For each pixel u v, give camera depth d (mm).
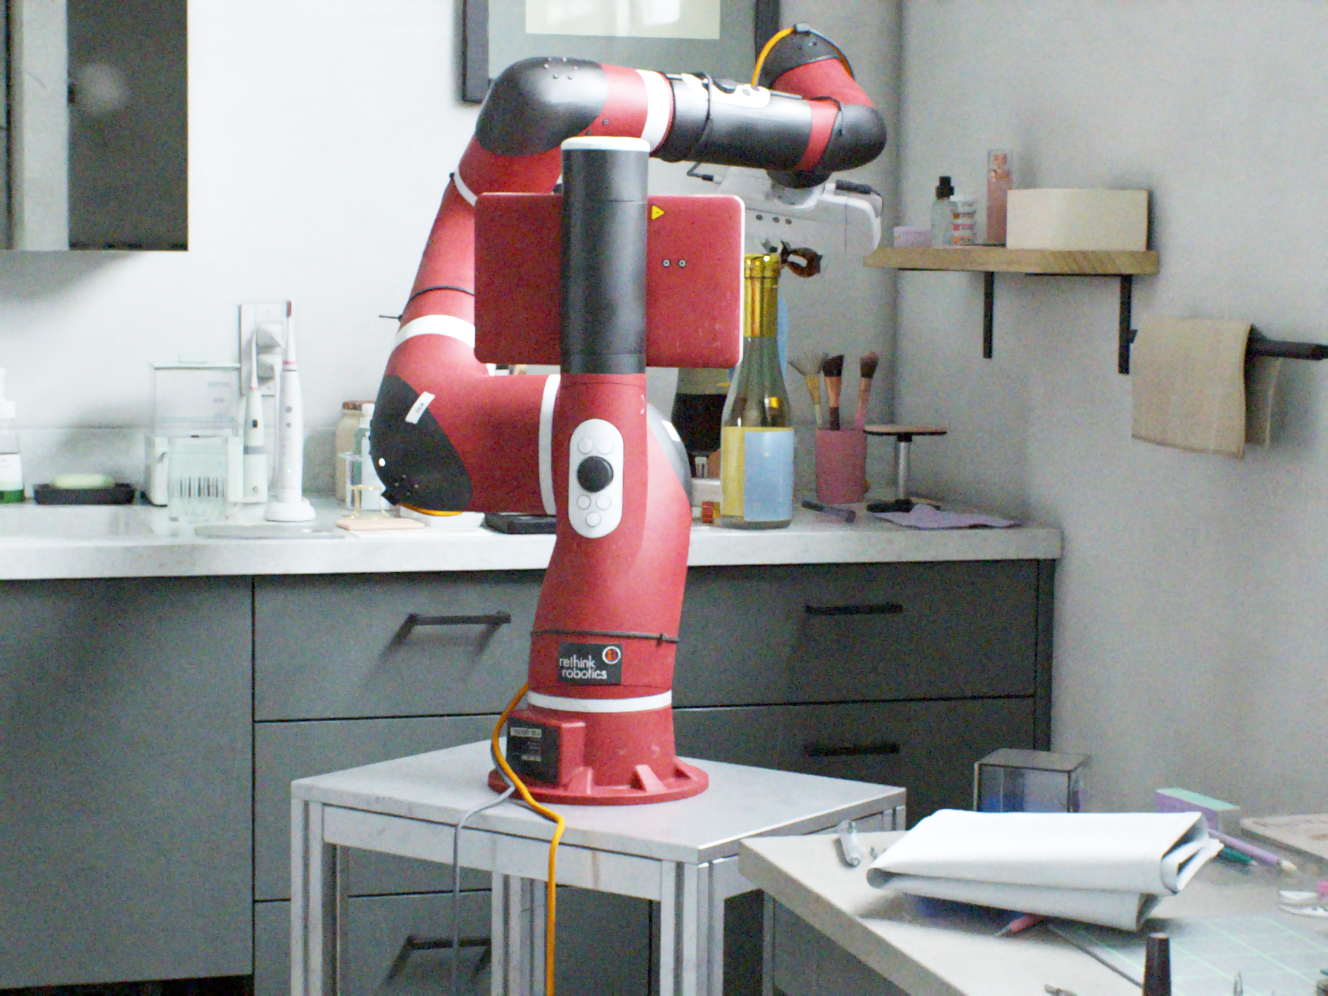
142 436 3661
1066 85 3377
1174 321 2947
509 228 2742
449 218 3083
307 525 3292
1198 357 2875
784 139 3161
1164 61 3127
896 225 3922
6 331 3616
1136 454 3206
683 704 3315
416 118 3732
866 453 3926
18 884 3128
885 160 3910
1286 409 2872
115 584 3129
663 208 2722
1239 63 2960
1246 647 2960
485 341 2755
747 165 3175
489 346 2755
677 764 2737
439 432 2766
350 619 3202
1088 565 3333
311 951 2759
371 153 3721
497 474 2767
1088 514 3332
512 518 3275
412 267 3748
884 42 3895
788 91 3297
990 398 3611
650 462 2740
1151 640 3175
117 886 3158
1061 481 3404
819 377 3911
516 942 3004
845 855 2326
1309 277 2824
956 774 3414
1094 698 3322
